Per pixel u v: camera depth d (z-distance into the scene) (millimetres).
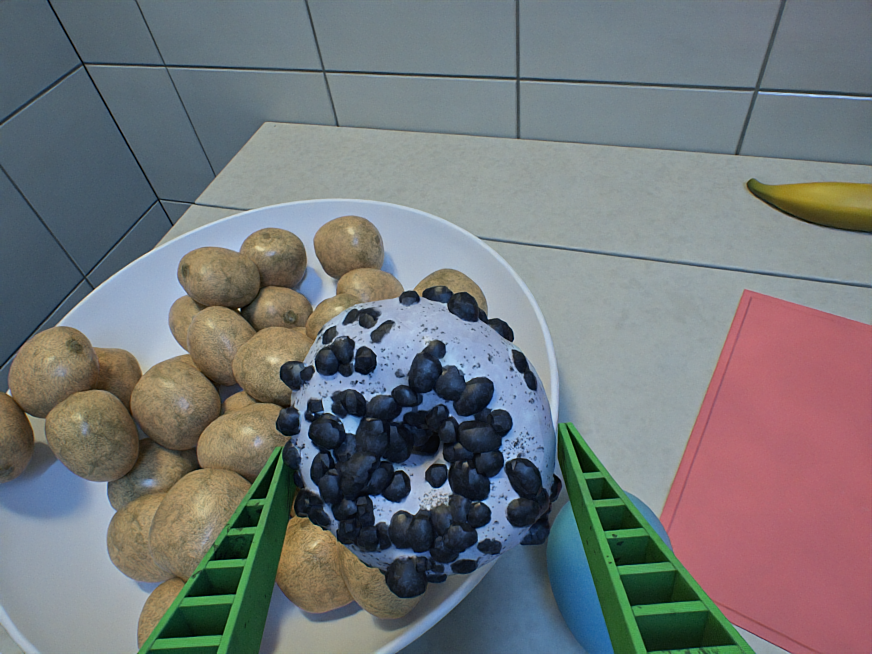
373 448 156
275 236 409
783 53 456
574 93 534
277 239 408
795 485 324
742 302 413
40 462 347
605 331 413
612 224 485
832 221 445
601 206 501
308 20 563
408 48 552
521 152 568
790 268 430
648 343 402
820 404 354
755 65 469
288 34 580
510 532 157
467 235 399
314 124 653
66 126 686
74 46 677
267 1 561
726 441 346
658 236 469
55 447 293
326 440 154
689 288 429
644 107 523
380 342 157
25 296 671
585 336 412
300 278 432
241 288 374
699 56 478
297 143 628
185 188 804
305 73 608
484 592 309
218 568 136
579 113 547
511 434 155
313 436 155
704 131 522
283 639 279
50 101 662
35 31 632
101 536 332
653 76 501
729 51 468
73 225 716
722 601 291
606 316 421
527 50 518
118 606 298
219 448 282
